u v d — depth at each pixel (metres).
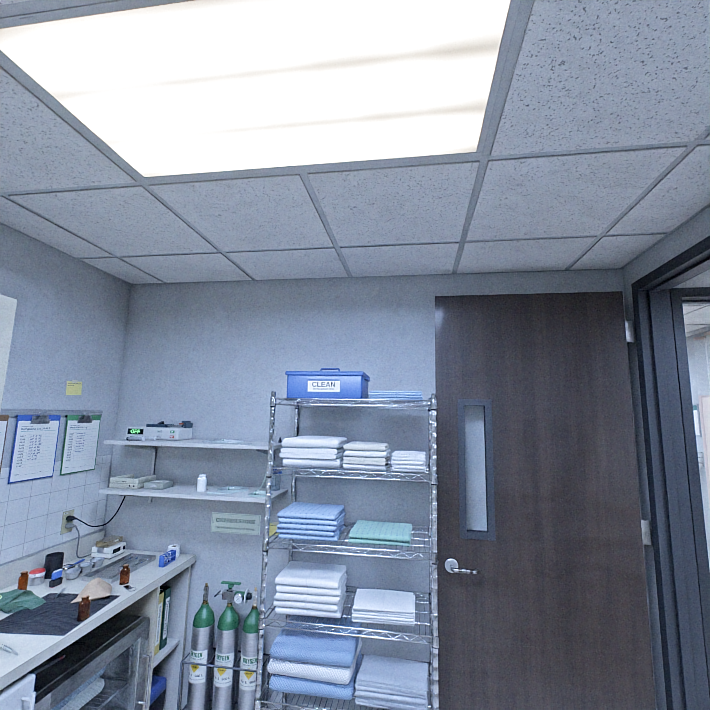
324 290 2.400
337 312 2.368
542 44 0.874
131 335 2.551
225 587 2.225
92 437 2.274
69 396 2.142
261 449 2.106
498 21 0.831
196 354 2.463
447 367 2.081
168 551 2.145
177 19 0.841
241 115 1.108
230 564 2.240
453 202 1.523
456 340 2.094
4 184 1.466
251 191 1.477
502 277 2.252
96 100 1.066
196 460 2.361
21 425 1.865
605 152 1.225
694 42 0.862
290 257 2.090
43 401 1.992
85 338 2.246
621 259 2.024
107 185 1.468
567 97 1.016
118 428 2.467
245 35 0.873
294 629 1.725
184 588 2.219
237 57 0.928
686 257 1.630
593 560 1.845
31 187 1.482
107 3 0.809
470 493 2.108
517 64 0.924
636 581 1.805
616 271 2.165
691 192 1.423
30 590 1.722
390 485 2.175
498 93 1.016
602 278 2.171
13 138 1.215
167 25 0.855
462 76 0.966
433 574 1.675
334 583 1.783
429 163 1.301
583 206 1.531
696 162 1.258
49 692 1.396
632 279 2.061
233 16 0.832
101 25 0.858
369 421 2.243
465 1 0.792
